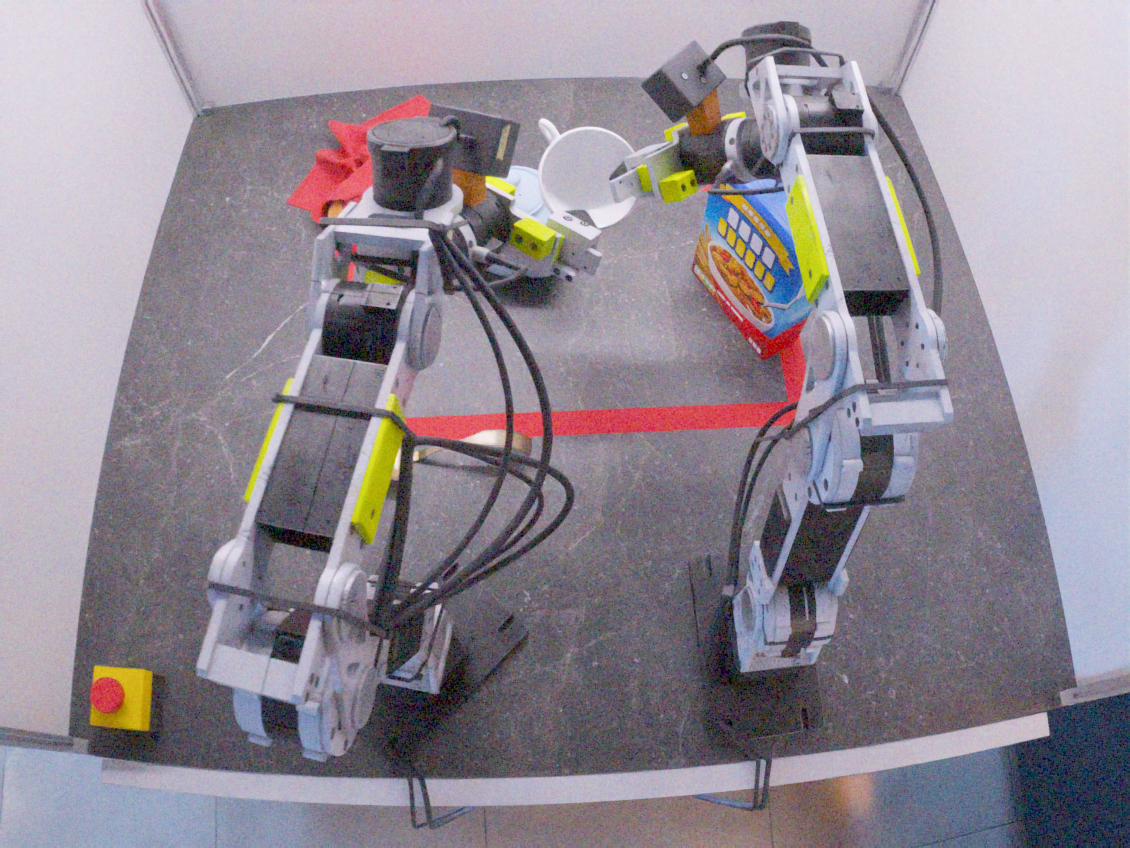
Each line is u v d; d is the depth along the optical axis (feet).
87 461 2.876
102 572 2.788
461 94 3.898
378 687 2.606
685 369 3.192
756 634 2.253
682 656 2.695
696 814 4.904
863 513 1.917
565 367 3.192
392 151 1.570
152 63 3.329
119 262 3.159
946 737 2.551
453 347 3.231
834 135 1.721
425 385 3.154
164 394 3.132
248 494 1.399
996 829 4.752
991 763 4.973
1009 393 3.159
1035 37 2.618
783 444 3.050
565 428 3.074
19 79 2.284
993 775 4.932
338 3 3.394
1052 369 2.822
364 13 3.468
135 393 3.134
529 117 3.819
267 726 1.404
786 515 1.937
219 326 3.278
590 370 3.187
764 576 2.139
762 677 2.551
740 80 3.972
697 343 3.246
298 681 1.236
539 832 4.856
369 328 1.565
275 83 3.813
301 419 1.482
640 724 2.592
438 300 1.677
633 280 3.381
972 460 3.021
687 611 2.766
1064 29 2.417
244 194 3.612
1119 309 2.357
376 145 1.603
